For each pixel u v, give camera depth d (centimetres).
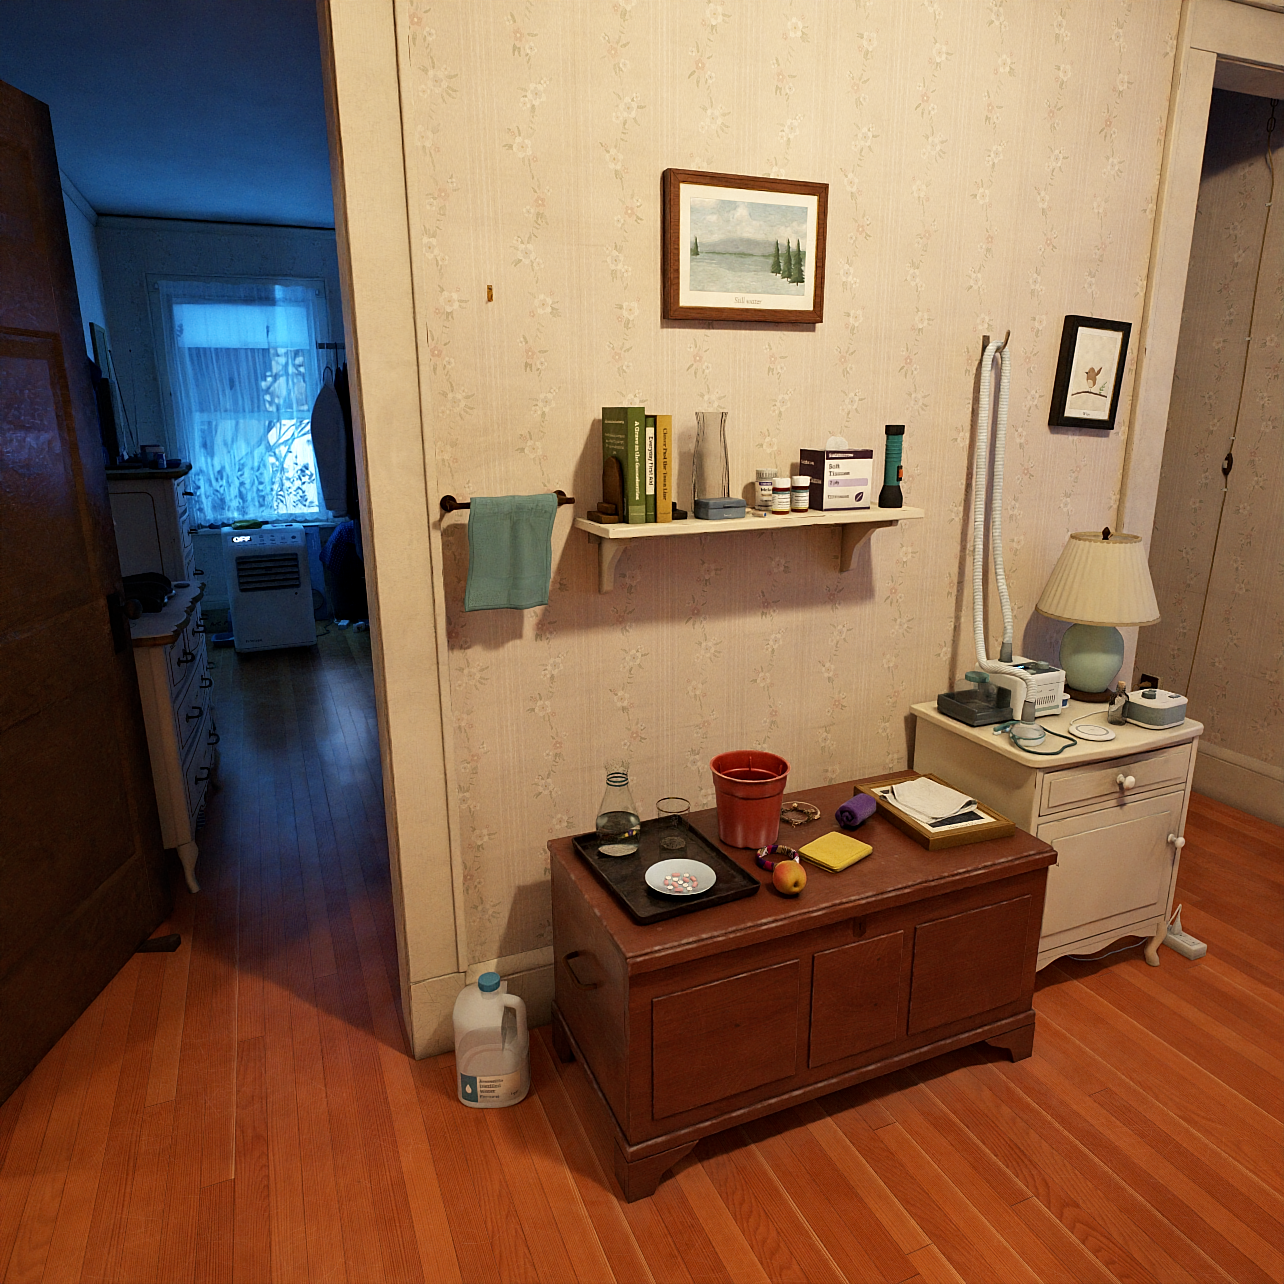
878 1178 164.2
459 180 159.6
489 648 181.7
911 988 175.5
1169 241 224.1
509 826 192.6
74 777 207.5
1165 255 224.7
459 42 154.6
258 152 394.5
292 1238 153.3
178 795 254.6
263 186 455.3
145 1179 165.3
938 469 214.9
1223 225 296.5
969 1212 157.2
